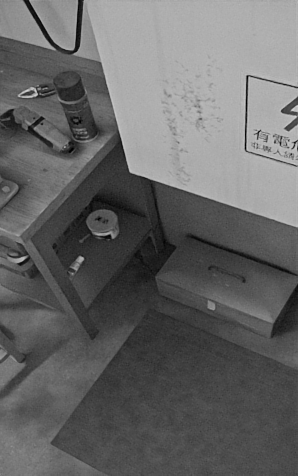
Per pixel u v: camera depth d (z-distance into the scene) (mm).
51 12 1463
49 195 1426
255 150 1206
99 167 1613
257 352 2008
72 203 1574
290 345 2010
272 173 1244
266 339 2032
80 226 2161
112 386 1984
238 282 1987
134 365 2021
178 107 1208
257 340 2034
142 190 1905
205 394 1935
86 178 1579
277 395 1907
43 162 1493
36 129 1455
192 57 1067
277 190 1287
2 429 1944
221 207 1889
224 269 2022
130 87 1228
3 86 1687
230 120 1164
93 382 2007
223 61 1038
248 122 1143
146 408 1929
